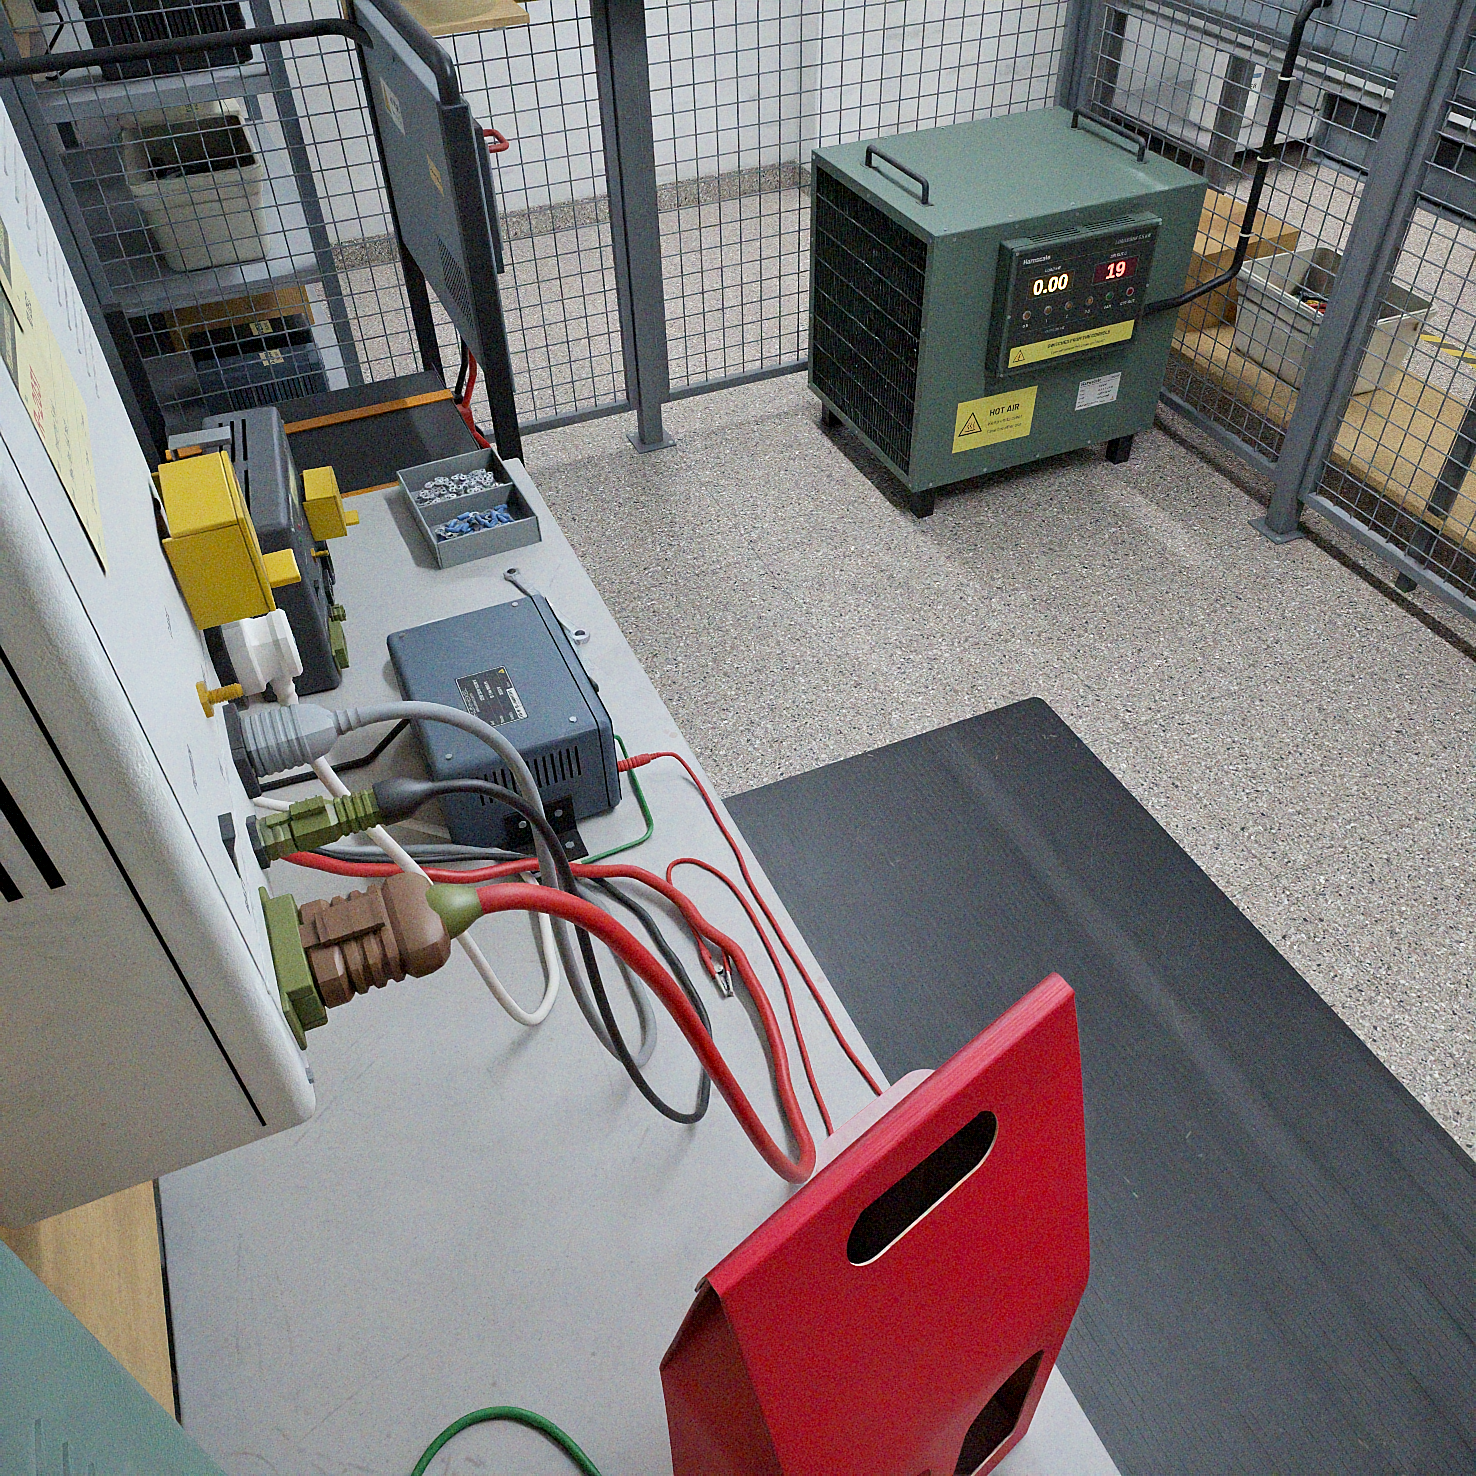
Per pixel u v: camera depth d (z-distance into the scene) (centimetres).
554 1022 94.9
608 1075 91.5
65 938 35.7
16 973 35.8
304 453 194.9
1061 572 268.8
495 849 104.6
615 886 104.5
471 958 80.1
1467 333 344.8
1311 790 220.4
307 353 290.0
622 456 307.6
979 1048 46.7
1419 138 218.3
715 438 312.9
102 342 244.5
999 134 277.0
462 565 138.4
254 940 42.8
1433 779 221.7
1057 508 286.7
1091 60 289.4
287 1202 84.9
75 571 31.5
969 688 242.1
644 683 123.2
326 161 372.6
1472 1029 184.5
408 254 205.6
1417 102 215.3
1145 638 252.0
